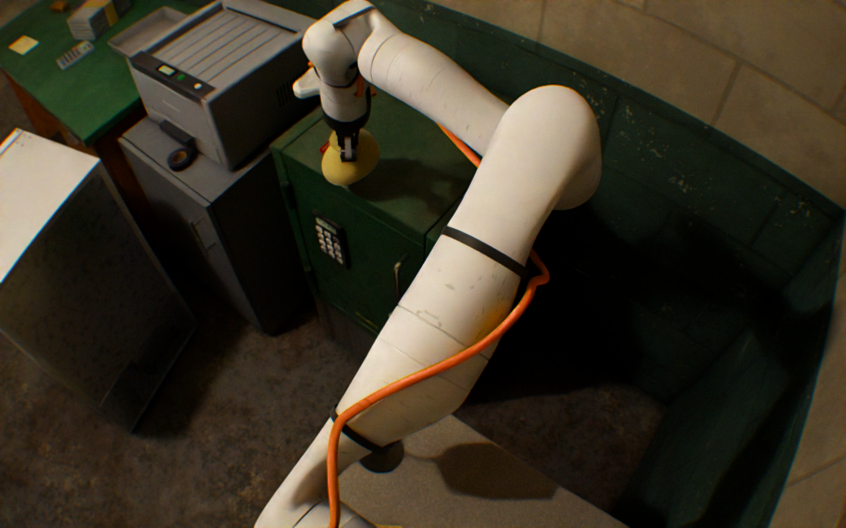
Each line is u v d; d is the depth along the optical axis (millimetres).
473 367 438
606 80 1054
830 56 675
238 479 1585
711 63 862
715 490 800
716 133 954
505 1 1073
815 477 485
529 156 445
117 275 1401
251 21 1418
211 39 1375
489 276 434
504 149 457
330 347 1857
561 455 1617
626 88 1034
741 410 922
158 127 1482
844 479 416
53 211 1113
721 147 966
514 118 463
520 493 745
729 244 1106
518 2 1055
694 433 1166
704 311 1296
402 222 1039
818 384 625
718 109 916
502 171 451
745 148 926
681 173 1080
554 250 1548
